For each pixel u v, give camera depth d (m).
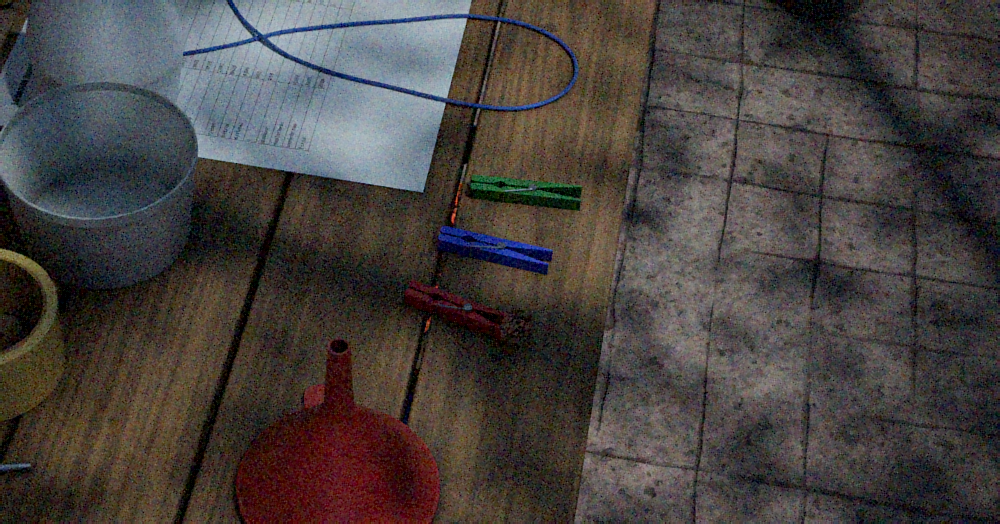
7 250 1.151
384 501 1.071
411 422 1.147
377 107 1.318
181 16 1.367
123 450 1.122
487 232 1.249
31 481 1.105
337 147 1.291
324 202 1.259
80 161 1.253
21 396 1.123
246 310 1.213
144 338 1.177
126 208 1.242
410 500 1.084
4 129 1.186
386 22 1.372
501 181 1.266
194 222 1.241
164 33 1.247
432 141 1.300
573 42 1.373
